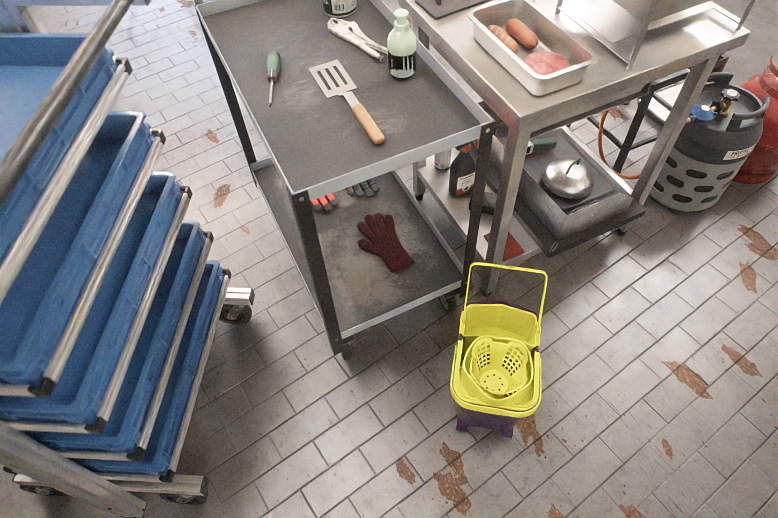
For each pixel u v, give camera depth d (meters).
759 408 1.663
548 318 1.871
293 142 1.233
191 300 1.407
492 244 1.685
